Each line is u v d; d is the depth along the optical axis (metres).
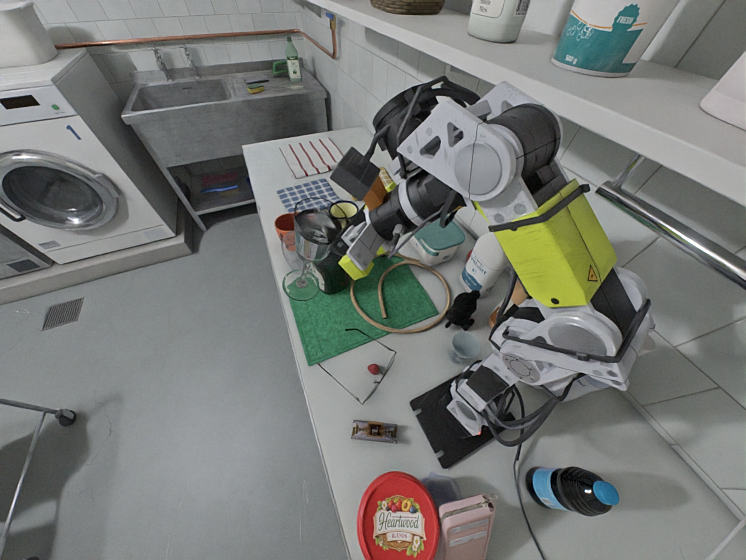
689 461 0.471
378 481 0.361
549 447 0.485
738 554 0.396
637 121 0.210
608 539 0.407
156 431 1.236
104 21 1.476
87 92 1.333
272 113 1.672
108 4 1.438
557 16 0.450
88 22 1.454
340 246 0.324
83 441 1.199
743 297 0.352
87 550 0.977
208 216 2.230
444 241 0.708
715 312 0.383
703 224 0.367
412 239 0.792
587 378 0.444
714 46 0.310
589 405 0.533
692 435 0.456
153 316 1.620
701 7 0.309
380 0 0.561
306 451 1.206
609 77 0.290
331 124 1.941
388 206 0.280
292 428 1.263
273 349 1.509
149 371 1.410
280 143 1.212
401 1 0.527
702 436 0.442
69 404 1.294
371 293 0.691
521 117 0.169
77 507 1.054
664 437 0.500
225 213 2.261
